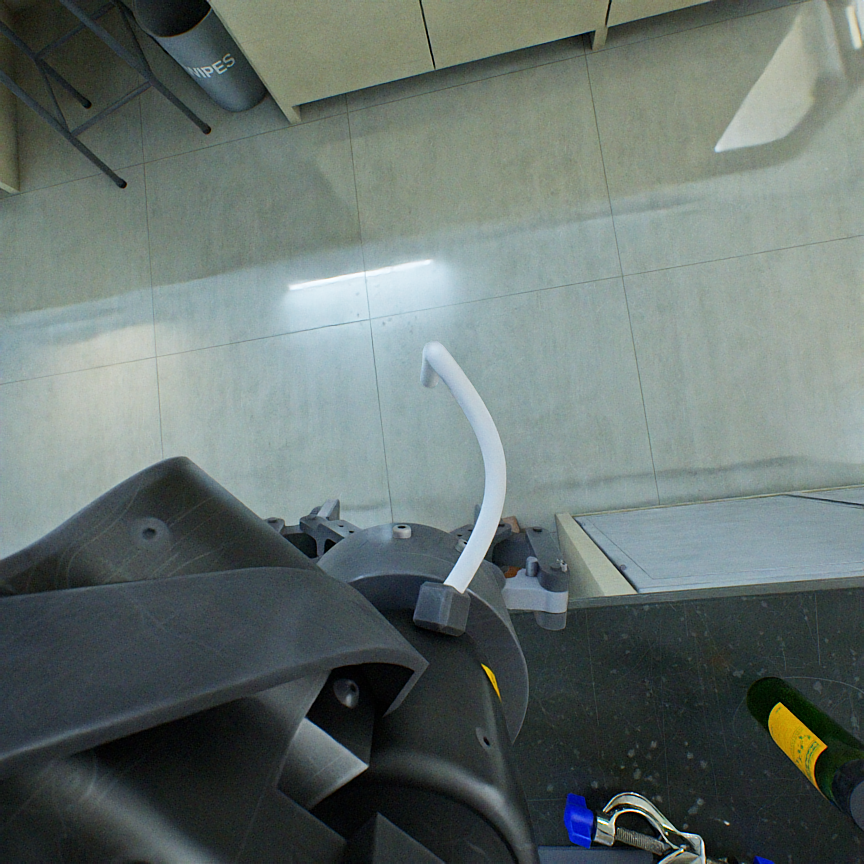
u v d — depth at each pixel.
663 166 1.198
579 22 1.137
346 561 0.148
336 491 1.277
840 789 0.230
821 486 1.089
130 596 0.065
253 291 1.359
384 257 1.302
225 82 1.291
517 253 1.243
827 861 0.308
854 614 0.315
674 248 1.179
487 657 0.137
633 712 0.333
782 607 0.323
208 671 0.058
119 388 1.410
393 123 1.326
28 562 0.064
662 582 0.501
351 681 0.091
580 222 1.222
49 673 0.050
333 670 0.093
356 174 1.333
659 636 0.334
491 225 1.259
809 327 1.117
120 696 0.051
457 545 0.162
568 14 1.112
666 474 1.145
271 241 1.362
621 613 0.339
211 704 0.057
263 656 0.064
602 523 0.951
